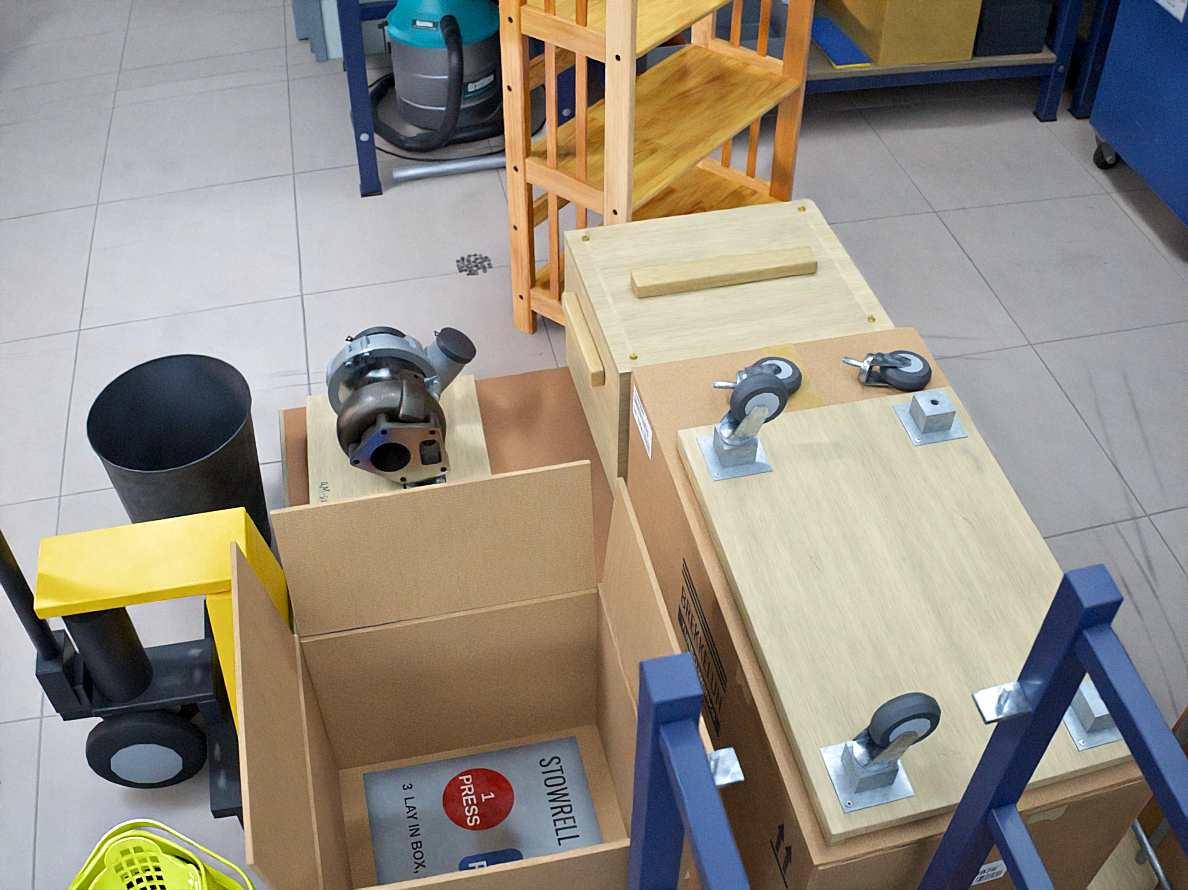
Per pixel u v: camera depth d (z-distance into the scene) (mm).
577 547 1471
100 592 1488
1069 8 2963
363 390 1918
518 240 2394
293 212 2861
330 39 3366
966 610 1424
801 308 1913
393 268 2704
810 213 2098
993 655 1377
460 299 2626
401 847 1569
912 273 2704
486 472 2038
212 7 3677
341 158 3028
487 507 1409
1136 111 2775
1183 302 2649
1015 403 2406
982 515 1531
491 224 2822
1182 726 1343
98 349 2512
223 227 2821
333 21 3331
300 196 2909
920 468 1589
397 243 2770
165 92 3291
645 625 1311
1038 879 1000
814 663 1373
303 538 1375
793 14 2426
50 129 3166
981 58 3034
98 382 2438
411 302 2619
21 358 2492
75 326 2566
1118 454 2305
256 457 1995
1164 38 2612
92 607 1489
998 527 1516
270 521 2177
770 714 1360
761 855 1440
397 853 1563
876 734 1199
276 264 2717
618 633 1437
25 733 1847
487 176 2966
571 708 1682
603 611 1494
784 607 1429
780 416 1657
